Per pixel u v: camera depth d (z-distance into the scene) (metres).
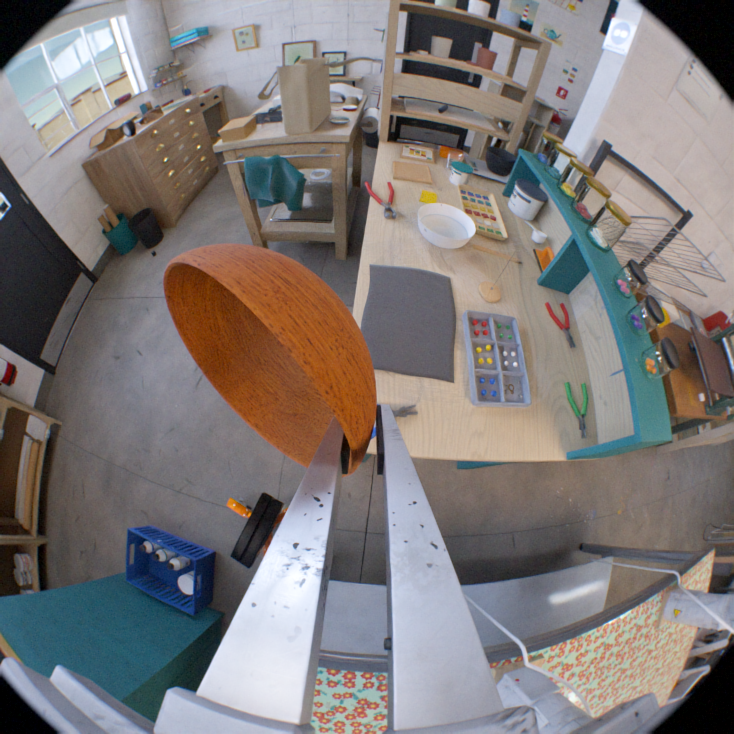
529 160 0.544
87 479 1.026
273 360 0.164
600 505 1.031
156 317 1.431
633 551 0.596
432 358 0.505
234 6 0.766
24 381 0.956
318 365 0.069
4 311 0.721
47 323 1.140
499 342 0.505
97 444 1.112
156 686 0.290
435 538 0.052
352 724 0.199
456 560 0.986
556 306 0.574
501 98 0.597
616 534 0.947
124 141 0.946
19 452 0.860
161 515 1.012
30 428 0.925
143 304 1.474
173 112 1.158
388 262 0.597
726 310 0.548
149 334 1.385
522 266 0.619
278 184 1.048
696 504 0.890
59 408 1.170
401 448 0.085
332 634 0.684
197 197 1.941
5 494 0.654
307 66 0.564
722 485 0.876
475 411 0.471
